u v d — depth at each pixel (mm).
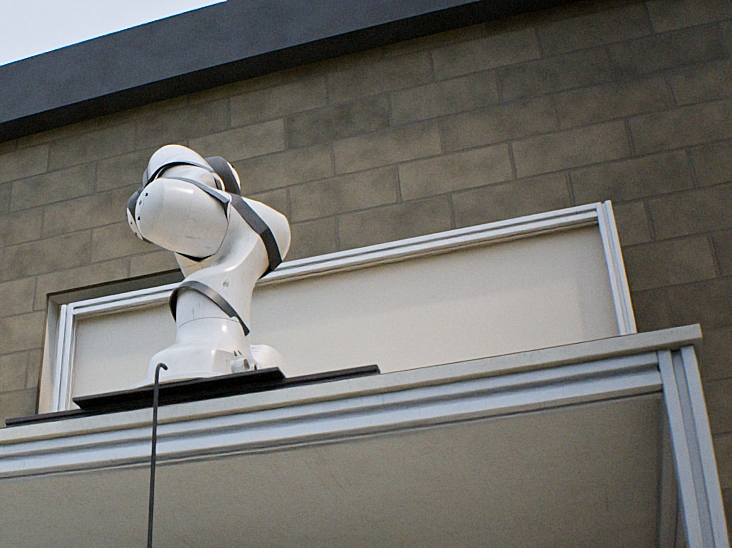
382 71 3208
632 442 1377
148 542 1231
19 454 1478
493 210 2824
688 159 2627
